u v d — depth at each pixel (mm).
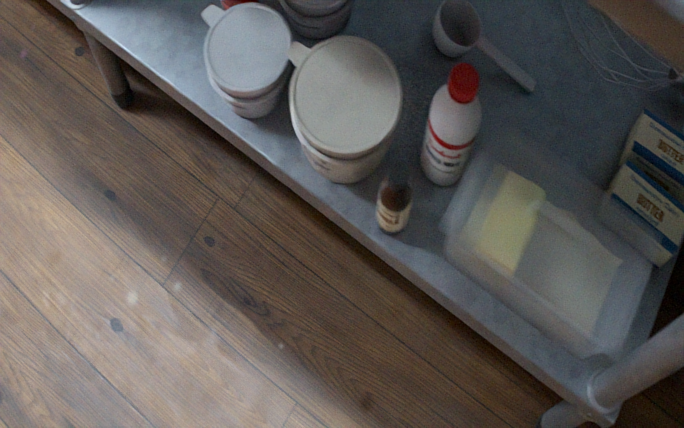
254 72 933
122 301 1222
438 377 1184
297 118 885
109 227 1268
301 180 973
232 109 996
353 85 904
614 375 802
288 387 1176
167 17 1064
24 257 1246
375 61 917
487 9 1075
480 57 1044
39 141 1328
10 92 1366
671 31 335
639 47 1059
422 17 1067
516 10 1076
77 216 1275
